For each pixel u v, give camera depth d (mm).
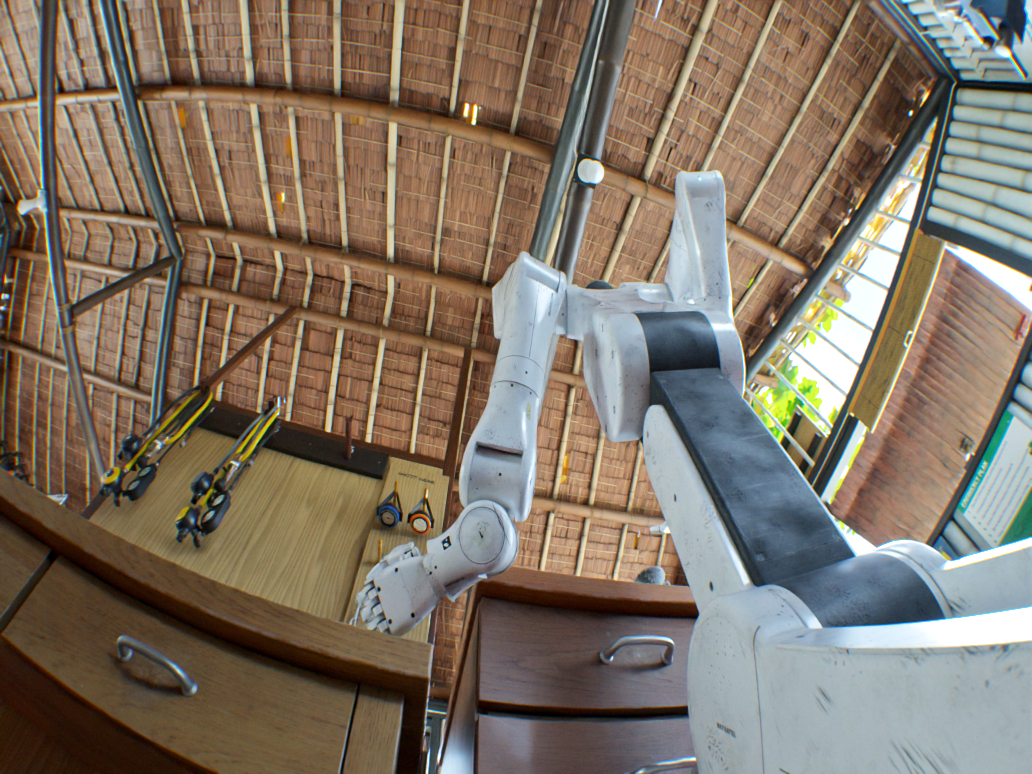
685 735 460
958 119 1108
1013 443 861
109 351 2353
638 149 1930
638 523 2979
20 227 2050
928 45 1011
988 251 1005
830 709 127
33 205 1007
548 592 585
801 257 2229
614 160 1993
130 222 2123
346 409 2718
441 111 1856
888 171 1548
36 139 1564
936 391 1431
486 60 1682
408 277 2501
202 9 1357
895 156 1490
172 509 1024
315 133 1923
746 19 1388
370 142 1977
